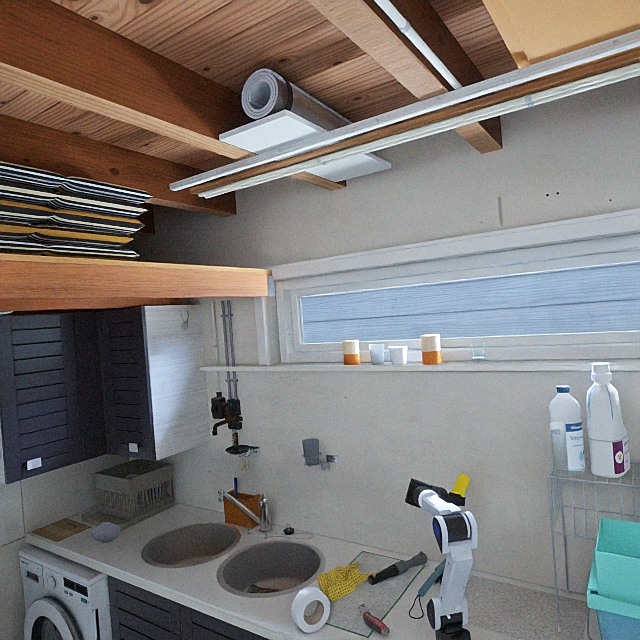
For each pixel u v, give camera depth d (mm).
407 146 1797
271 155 1456
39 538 2281
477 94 1126
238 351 2317
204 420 2423
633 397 1439
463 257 1790
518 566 1644
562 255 1607
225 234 2329
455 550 1162
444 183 1726
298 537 2085
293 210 2099
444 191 1727
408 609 1527
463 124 1273
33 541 2306
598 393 1334
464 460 1731
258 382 2255
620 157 1430
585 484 1520
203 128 1307
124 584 1947
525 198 1579
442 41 1138
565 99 1503
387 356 1980
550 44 971
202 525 2298
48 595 2172
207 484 2478
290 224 2112
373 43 918
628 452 1363
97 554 2071
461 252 1691
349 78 1396
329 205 1997
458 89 1138
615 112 1432
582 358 1588
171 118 1217
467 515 1187
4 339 2004
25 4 934
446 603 1226
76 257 1456
